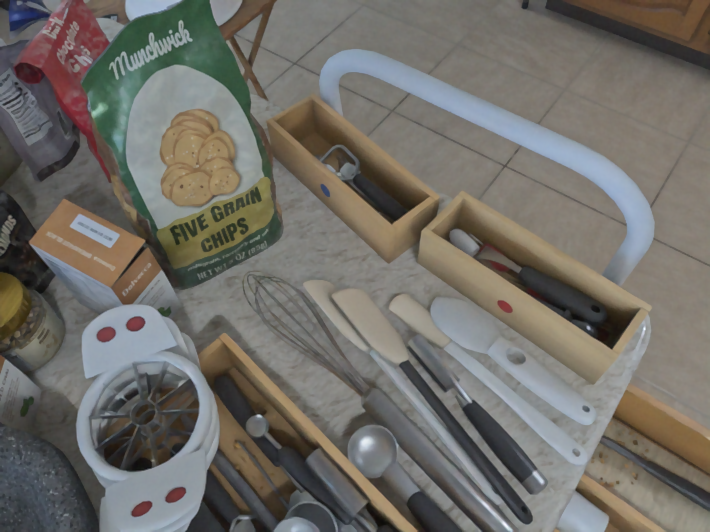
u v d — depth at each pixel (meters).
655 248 1.781
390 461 0.559
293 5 2.487
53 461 0.470
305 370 0.620
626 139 2.026
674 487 0.679
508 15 2.417
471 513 0.519
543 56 2.273
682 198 1.882
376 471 0.558
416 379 0.589
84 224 0.569
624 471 0.704
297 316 0.655
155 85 0.489
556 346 0.602
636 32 2.277
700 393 1.533
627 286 1.711
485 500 0.523
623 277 0.667
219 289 0.676
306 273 0.685
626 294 0.588
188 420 0.577
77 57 0.680
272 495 0.547
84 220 0.571
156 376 0.536
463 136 2.052
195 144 0.532
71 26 0.682
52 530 0.444
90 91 0.476
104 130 0.489
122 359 0.506
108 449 0.526
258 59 2.301
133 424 0.489
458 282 0.653
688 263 1.749
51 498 0.453
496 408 0.593
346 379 0.598
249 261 0.696
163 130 0.512
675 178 1.927
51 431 0.590
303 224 0.724
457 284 0.657
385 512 0.484
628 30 2.290
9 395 0.555
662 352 1.597
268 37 2.374
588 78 2.199
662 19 2.092
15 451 0.474
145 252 0.565
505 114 0.590
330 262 0.692
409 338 0.637
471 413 0.574
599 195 1.896
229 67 0.512
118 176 0.528
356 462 0.561
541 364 0.604
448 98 0.610
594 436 0.577
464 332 0.622
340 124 0.733
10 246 0.617
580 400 0.580
